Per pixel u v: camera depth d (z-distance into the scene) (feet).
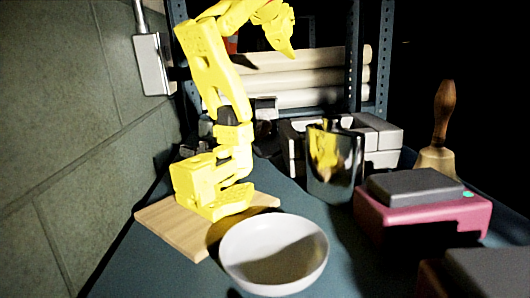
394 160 1.554
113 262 1.056
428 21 10.092
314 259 0.953
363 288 0.860
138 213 1.300
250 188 1.329
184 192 1.206
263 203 1.298
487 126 9.527
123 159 1.437
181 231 1.143
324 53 2.801
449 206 0.959
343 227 1.147
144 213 1.296
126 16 1.642
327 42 10.135
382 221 0.944
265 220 1.105
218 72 1.150
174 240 1.091
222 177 1.270
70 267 0.970
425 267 0.725
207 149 1.797
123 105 1.494
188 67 1.837
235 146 1.355
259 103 2.382
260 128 2.261
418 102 9.291
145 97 1.824
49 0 0.990
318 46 10.125
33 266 0.815
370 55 2.820
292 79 2.893
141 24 1.722
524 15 10.212
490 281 0.591
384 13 2.556
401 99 8.645
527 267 0.618
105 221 1.216
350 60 2.834
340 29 9.879
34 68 0.890
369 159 1.543
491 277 0.600
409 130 9.145
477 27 8.781
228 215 1.226
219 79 1.175
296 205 1.331
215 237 1.089
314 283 0.892
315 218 1.221
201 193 1.186
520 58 8.266
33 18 0.905
